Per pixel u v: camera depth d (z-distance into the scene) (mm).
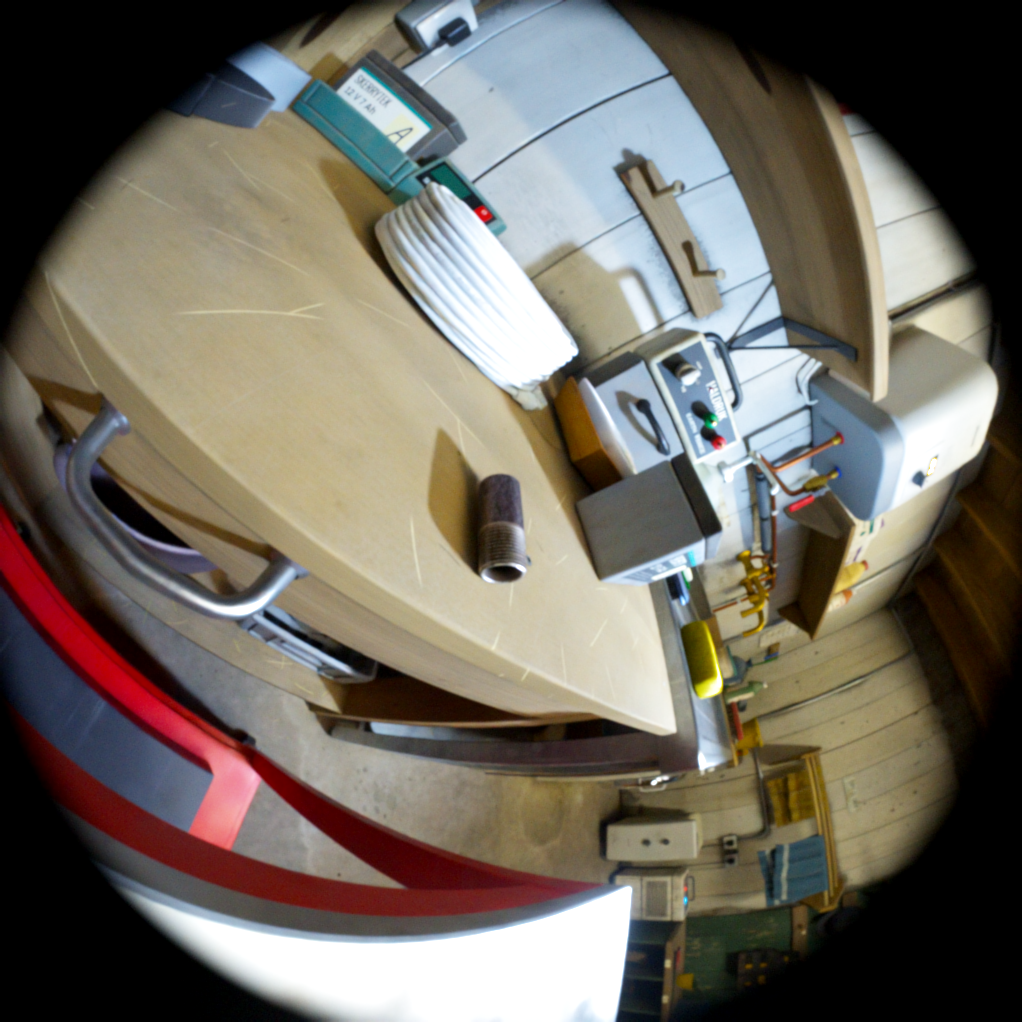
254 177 71
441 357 155
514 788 1088
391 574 77
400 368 119
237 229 62
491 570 111
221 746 340
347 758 678
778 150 149
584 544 223
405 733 682
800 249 254
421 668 211
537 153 299
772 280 372
